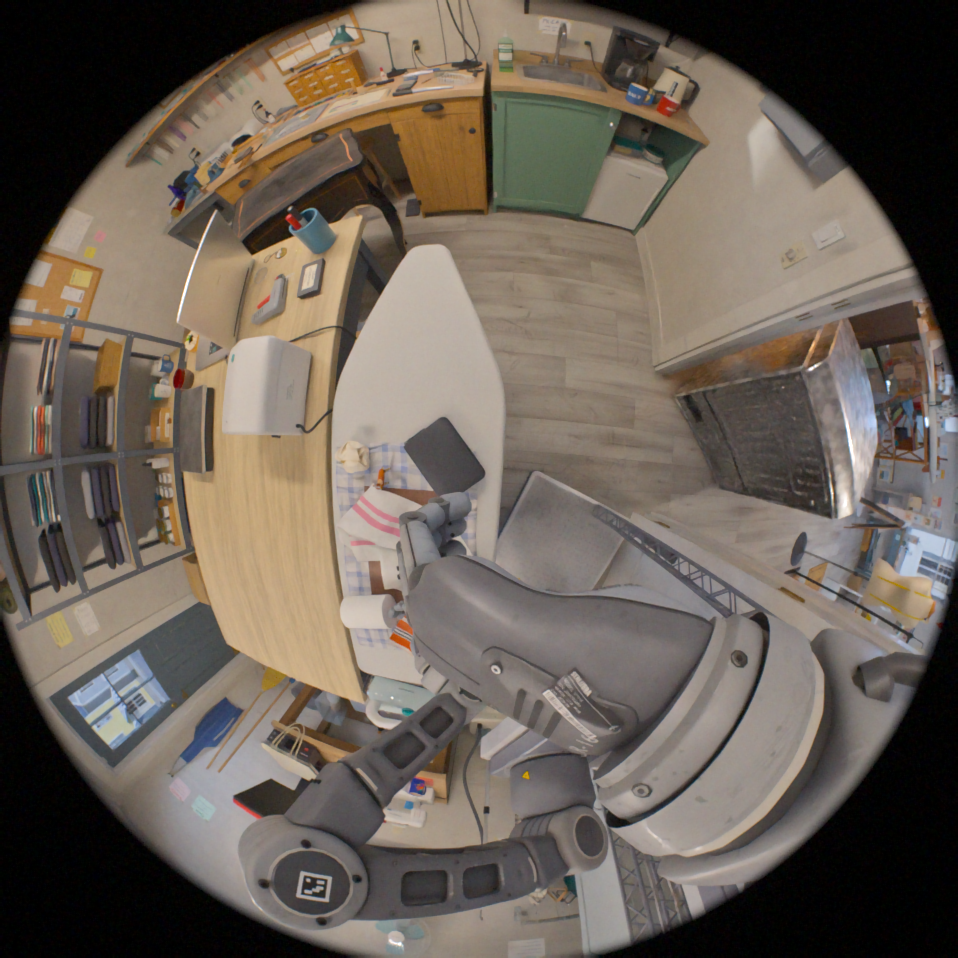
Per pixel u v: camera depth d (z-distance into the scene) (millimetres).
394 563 502
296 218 318
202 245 224
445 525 143
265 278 444
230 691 1339
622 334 1215
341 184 450
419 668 350
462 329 446
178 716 680
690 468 1291
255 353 336
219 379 493
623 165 568
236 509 542
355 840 66
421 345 455
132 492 804
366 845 77
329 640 576
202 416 468
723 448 1039
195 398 461
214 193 439
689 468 1292
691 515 1331
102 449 548
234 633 633
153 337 628
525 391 1310
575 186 804
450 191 925
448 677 73
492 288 1233
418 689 580
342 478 502
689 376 1209
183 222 487
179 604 1097
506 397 1322
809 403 416
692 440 1266
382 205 598
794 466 602
